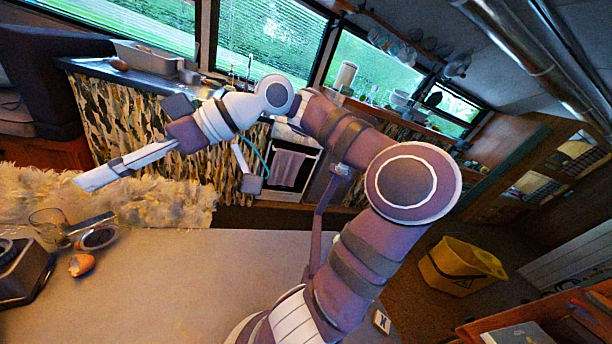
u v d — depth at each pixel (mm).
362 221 140
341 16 1375
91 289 339
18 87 798
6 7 1043
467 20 1443
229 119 180
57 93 881
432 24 1502
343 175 437
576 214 3164
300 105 199
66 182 438
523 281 2223
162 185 508
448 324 1370
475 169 2668
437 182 104
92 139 1034
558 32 1272
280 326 174
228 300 399
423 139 1822
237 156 197
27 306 297
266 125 1237
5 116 850
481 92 2264
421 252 2004
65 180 433
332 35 1581
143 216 477
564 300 589
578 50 1354
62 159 1060
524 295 1994
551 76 1741
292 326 169
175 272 408
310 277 371
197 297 384
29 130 890
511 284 2083
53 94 863
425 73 2019
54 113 885
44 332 281
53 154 1034
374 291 135
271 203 1827
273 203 1838
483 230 3137
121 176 159
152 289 370
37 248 314
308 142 1460
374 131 149
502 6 1241
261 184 203
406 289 1509
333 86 1746
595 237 1892
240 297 411
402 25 1537
